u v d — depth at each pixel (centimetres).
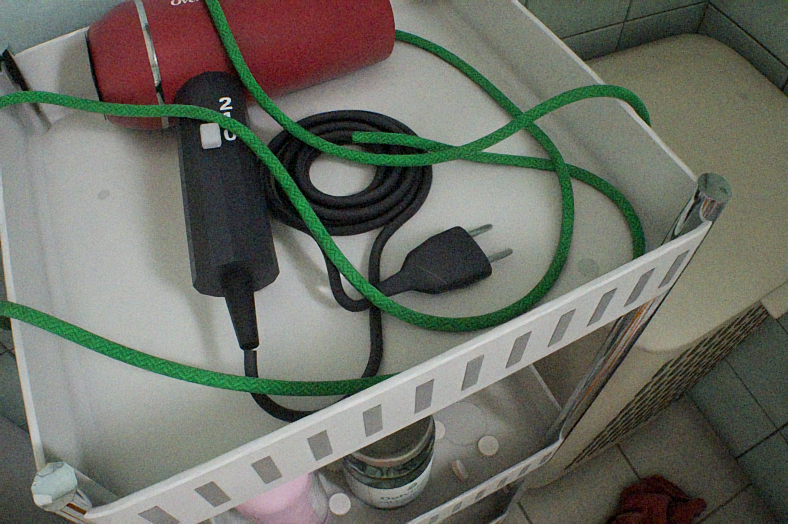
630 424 84.4
